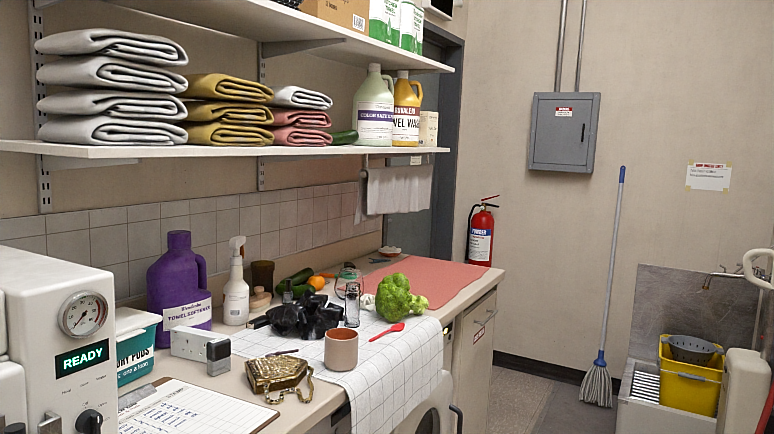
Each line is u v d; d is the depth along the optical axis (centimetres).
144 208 138.8
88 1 121.1
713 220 279.6
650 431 249.8
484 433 236.3
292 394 111.6
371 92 187.6
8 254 87.1
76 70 94.3
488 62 327.5
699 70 275.5
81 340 76.1
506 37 320.7
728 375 207.7
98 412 77.9
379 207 191.3
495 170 332.7
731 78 269.3
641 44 286.9
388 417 131.1
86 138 94.3
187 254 133.7
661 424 247.1
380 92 188.2
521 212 327.7
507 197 330.9
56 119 101.9
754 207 270.4
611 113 297.5
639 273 299.1
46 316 71.3
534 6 311.1
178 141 111.3
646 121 289.6
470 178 341.1
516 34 317.7
